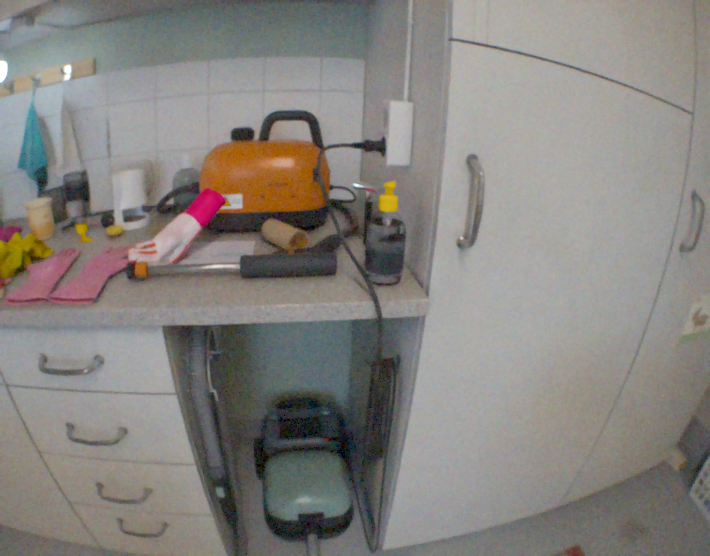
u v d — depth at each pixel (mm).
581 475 1052
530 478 985
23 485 748
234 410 1470
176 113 1015
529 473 972
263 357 1391
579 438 952
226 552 933
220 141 1071
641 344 846
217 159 839
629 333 818
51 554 881
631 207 675
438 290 679
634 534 1031
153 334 632
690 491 1111
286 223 899
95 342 620
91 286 621
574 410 891
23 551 844
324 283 696
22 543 870
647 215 689
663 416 1035
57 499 779
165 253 688
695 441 1296
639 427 1018
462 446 861
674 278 779
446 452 860
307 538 1021
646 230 704
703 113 608
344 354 1434
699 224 676
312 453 1192
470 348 742
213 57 975
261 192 861
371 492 1148
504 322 731
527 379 806
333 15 975
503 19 504
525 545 1089
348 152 1143
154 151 1047
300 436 1236
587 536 1075
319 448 1252
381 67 887
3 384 626
